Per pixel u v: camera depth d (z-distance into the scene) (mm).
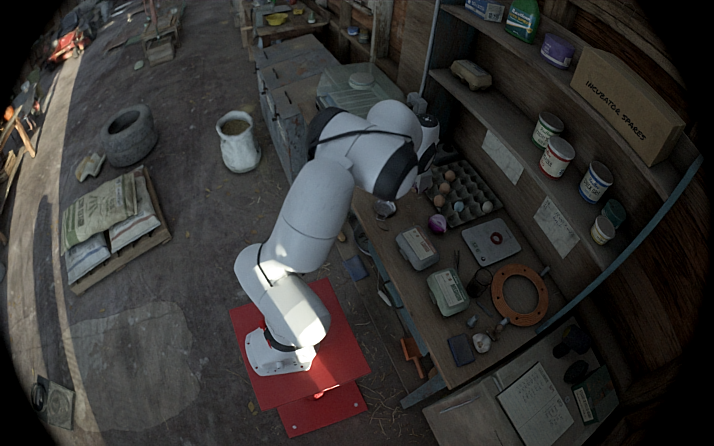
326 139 560
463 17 889
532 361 953
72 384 1408
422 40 1477
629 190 716
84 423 1269
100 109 3264
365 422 1553
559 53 684
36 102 3330
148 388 1531
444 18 1010
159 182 2487
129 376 1550
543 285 1108
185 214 2302
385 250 1202
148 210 2035
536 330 1010
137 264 2022
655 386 640
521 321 1022
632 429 678
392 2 1718
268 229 2259
